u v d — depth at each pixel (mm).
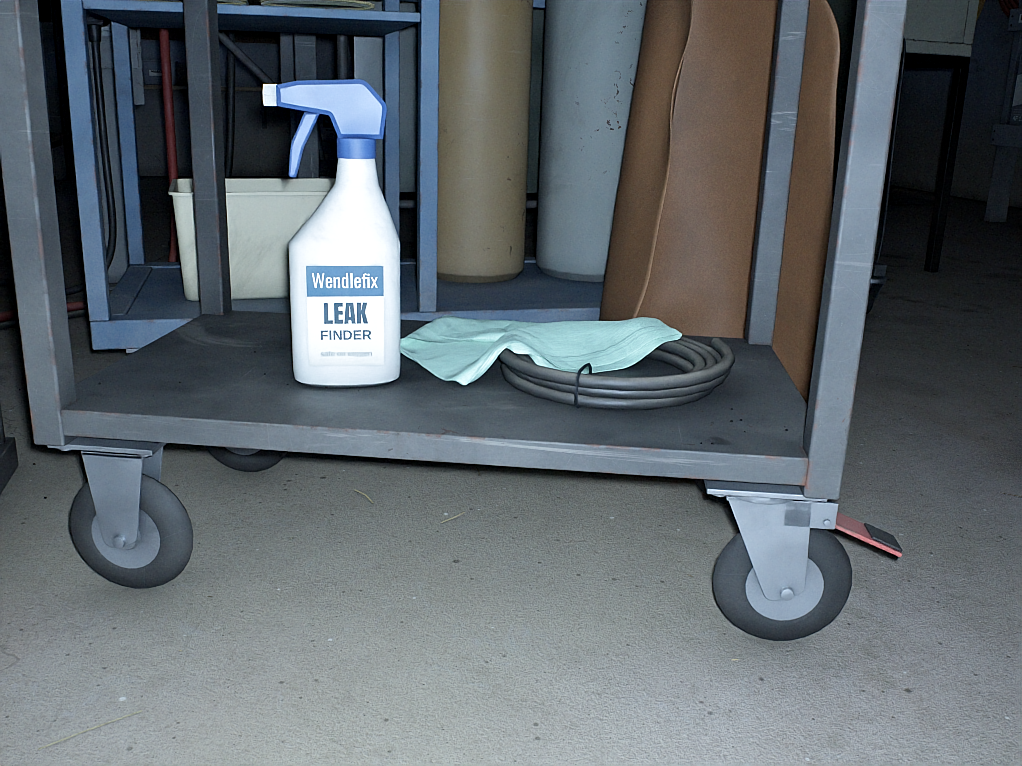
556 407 873
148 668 798
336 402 866
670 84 1177
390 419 827
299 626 870
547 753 714
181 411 828
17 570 947
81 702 750
